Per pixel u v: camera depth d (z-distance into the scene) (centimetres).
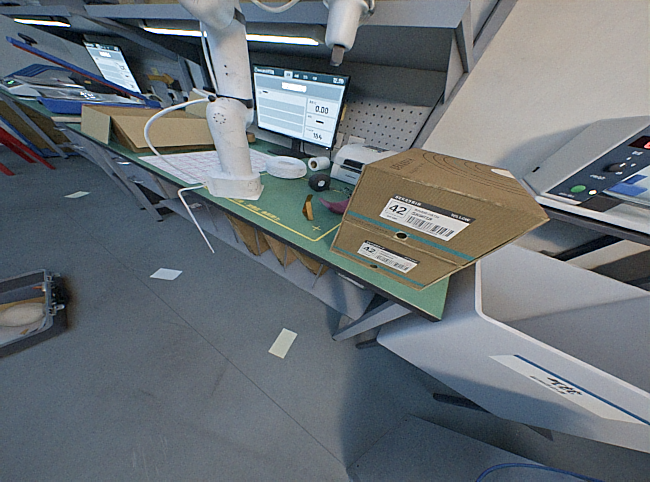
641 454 73.7
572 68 49.4
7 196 138.3
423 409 74.6
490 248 22.7
